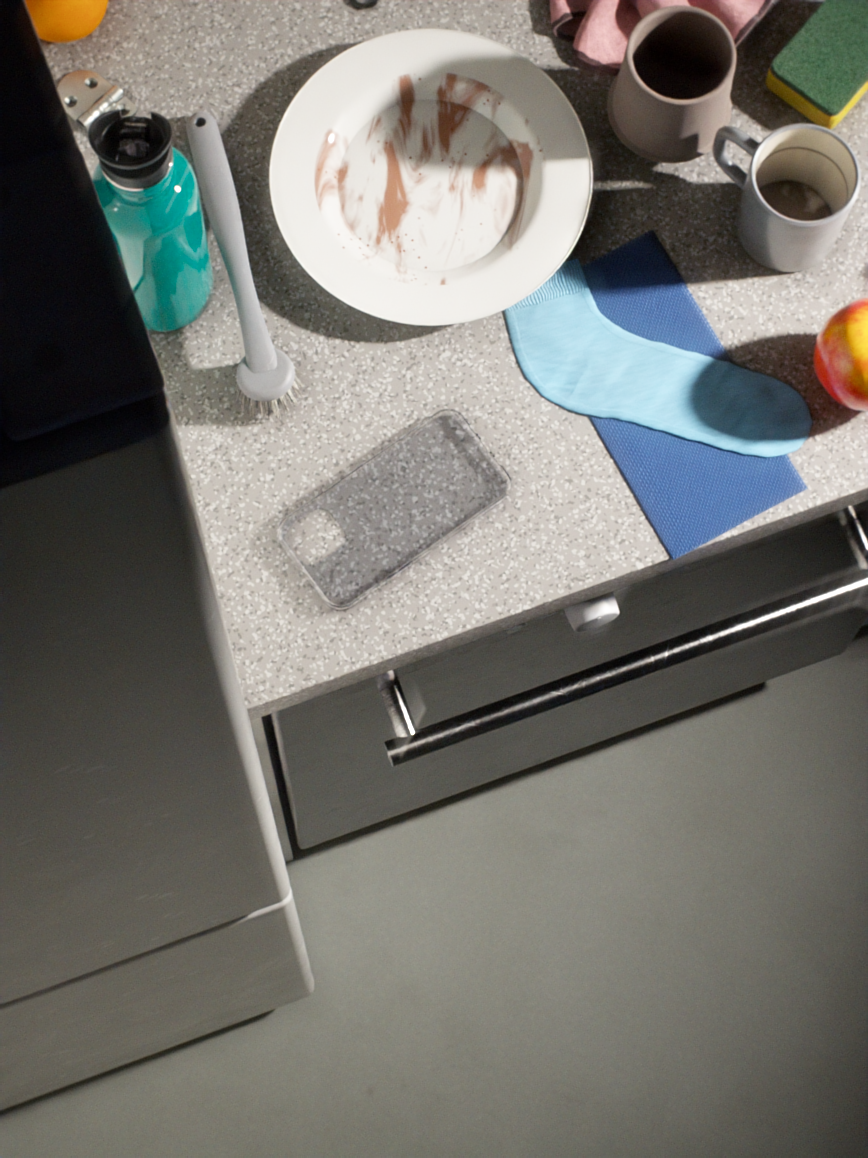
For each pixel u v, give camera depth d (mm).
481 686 2237
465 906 2760
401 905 2760
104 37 2026
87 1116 2699
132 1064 2713
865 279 1977
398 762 2098
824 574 2314
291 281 1973
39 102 985
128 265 1835
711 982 2741
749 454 1935
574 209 1965
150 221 1771
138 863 1709
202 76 2017
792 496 1930
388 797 2563
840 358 1883
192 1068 2713
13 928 1764
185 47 2024
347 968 2741
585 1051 2720
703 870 2772
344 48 2025
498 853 2775
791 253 1937
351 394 1949
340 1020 2727
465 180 1989
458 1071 2714
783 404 1947
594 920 2757
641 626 2242
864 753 2807
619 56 2022
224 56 2022
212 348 1958
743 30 2012
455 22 2031
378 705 2162
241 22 2030
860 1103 2708
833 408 1949
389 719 2228
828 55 1991
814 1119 2704
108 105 2001
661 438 1940
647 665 2117
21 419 938
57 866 1625
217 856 1785
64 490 985
